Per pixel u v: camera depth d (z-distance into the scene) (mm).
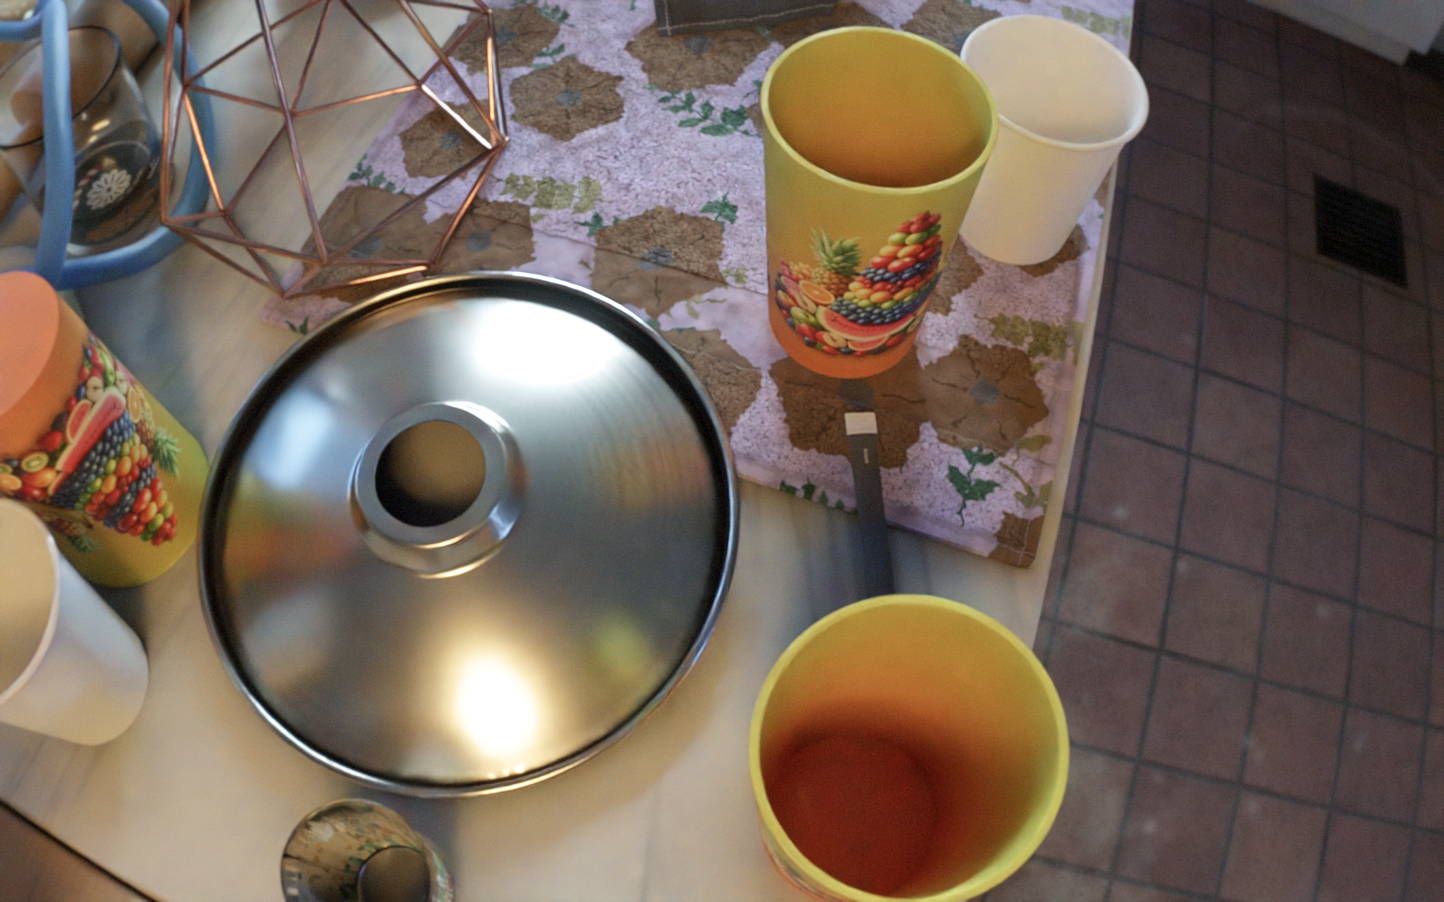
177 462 394
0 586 349
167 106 375
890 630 290
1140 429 1469
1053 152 396
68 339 318
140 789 362
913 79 380
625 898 353
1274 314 1571
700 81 525
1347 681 1291
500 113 439
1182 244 1629
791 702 305
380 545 373
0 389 300
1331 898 1152
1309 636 1323
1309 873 1170
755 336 454
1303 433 1471
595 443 406
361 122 519
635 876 357
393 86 531
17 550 343
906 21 551
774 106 368
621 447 409
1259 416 1483
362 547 379
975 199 451
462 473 428
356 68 538
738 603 405
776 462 428
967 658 291
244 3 570
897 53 373
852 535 418
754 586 408
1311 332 1557
